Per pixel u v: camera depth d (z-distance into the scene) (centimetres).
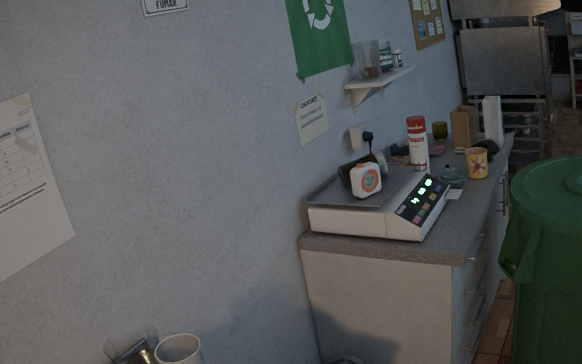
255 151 132.9
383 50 178.2
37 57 76.7
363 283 143.8
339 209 143.5
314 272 153.3
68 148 84.3
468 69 318.2
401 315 140.3
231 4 121.2
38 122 78.3
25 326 76.2
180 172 109.7
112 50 91.3
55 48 79.8
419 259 129.2
